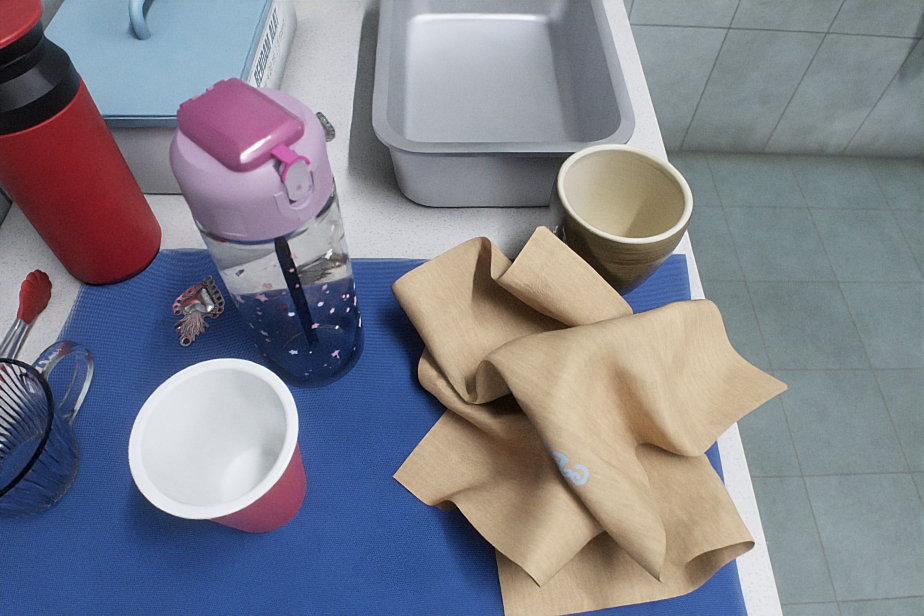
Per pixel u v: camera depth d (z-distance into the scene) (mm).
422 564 353
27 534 353
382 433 394
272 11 531
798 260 1595
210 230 278
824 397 1386
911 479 1286
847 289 1549
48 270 457
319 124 277
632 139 546
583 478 311
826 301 1528
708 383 375
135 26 458
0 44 300
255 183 253
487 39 614
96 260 419
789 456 1310
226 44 467
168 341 425
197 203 263
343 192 505
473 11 629
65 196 374
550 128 547
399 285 392
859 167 1788
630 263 379
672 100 1644
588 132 528
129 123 428
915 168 1795
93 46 464
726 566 354
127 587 341
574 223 375
